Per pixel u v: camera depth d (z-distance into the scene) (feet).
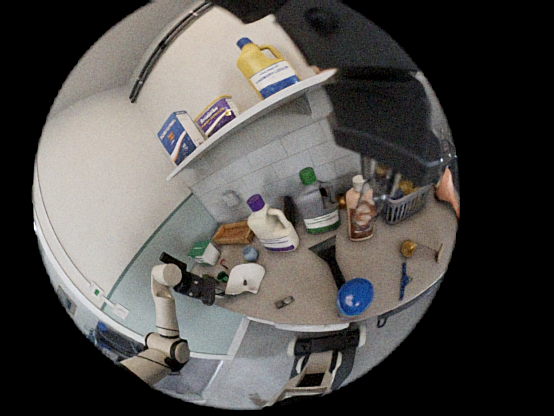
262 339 2.364
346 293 0.499
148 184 2.335
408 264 0.449
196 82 1.649
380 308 0.408
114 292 1.021
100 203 1.364
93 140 1.239
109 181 1.590
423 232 0.439
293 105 1.524
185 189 3.122
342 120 0.248
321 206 1.416
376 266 0.783
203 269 2.373
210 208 3.369
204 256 2.181
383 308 0.380
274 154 2.036
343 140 0.296
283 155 1.995
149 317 1.300
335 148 1.622
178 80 1.663
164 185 2.663
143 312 1.270
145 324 1.132
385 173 0.274
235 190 2.737
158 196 2.479
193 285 1.116
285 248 1.707
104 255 1.175
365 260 0.938
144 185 2.252
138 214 2.008
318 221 1.546
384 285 0.558
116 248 1.432
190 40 1.072
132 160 2.084
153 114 2.249
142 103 2.119
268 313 1.108
